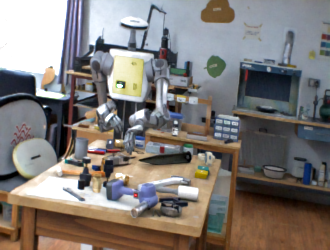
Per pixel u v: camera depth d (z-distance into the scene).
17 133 5.561
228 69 7.955
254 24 7.859
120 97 4.445
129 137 3.664
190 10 7.956
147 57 4.415
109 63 4.428
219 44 7.943
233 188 5.367
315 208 7.649
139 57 4.406
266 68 7.313
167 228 2.730
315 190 7.326
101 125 4.606
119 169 3.579
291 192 7.966
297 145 7.919
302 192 7.953
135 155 4.027
